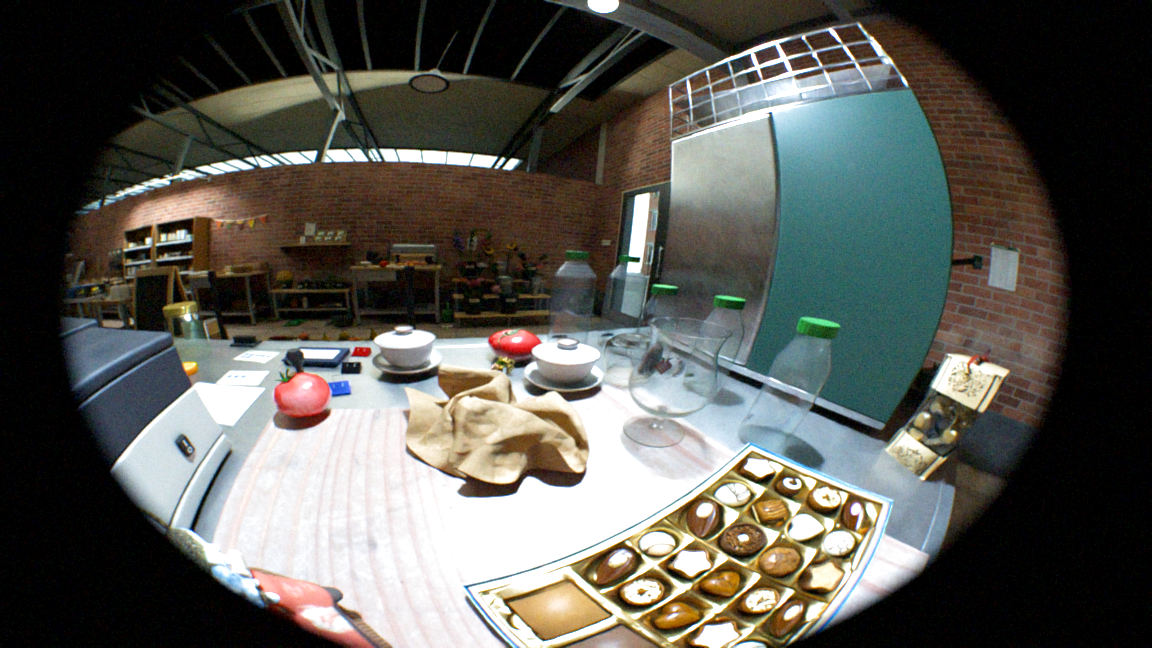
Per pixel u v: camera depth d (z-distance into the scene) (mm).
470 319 3373
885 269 204
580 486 182
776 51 969
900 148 132
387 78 2007
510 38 1524
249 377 244
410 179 2882
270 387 242
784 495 130
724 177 413
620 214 3587
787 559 55
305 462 142
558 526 133
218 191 1643
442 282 3458
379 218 2884
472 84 2526
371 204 2782
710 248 467
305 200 2374
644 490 175
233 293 2170
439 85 1533
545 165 6117
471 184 3223
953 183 431
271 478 103
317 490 115
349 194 2615
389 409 268
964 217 444
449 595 51
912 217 156
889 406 177
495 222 3511
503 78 2414
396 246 2961
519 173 3421
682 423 287
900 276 186
